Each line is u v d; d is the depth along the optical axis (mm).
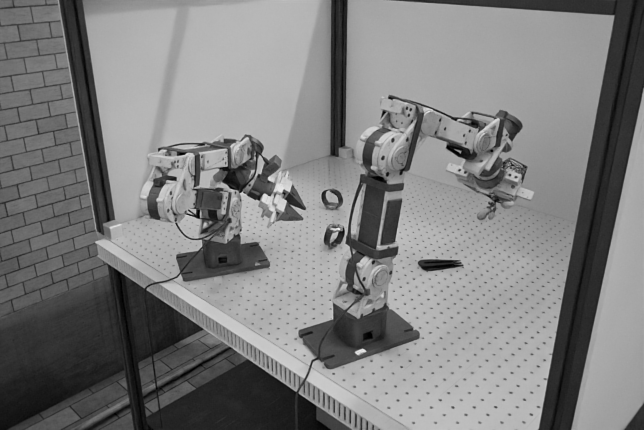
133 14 1567
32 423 2266
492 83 1760
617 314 744
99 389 2438
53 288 2221
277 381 2126
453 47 1816
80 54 1460
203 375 2514
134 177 1704
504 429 977
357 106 2153
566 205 1708
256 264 1467
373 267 1123
